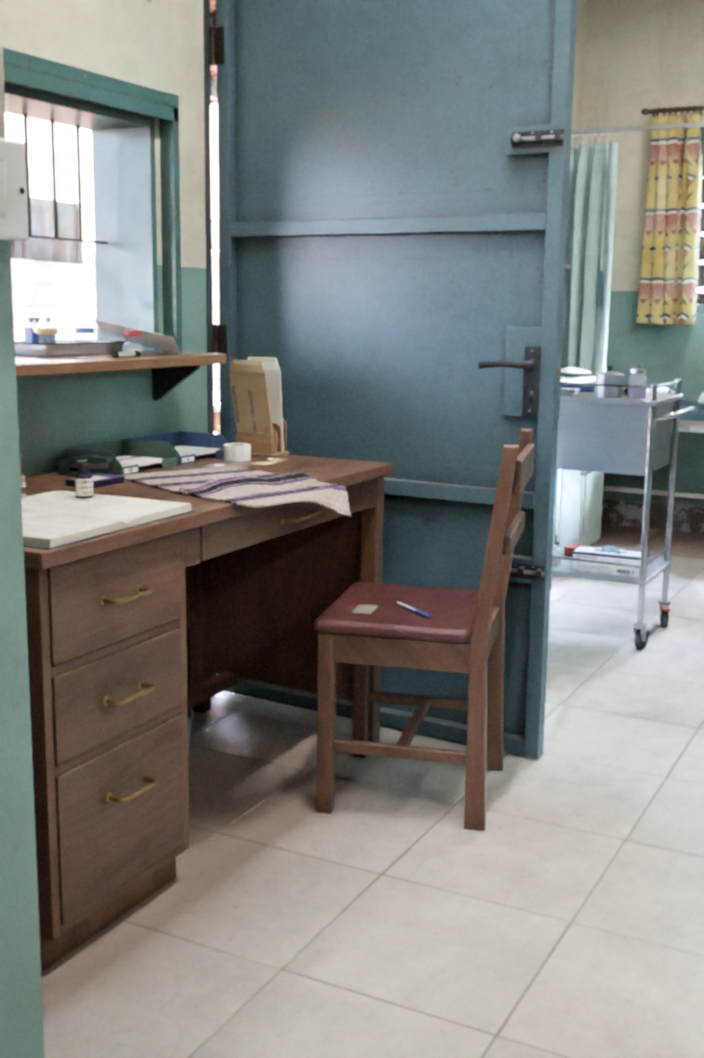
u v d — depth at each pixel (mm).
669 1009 1970
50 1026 1901
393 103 2995
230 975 2053
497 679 2931
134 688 2155
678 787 2889
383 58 2990
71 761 2022
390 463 3005
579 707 3462
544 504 2919
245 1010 1951
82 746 2038
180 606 2260
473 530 3070
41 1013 1227
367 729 3055
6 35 2536
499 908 2294
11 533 1118
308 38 3089
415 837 2597
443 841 2579
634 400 3902
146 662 2180
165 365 2850
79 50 2742
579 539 5274
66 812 2017
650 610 4593
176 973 2057
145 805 2221
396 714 3241
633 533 6181
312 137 3129
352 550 3073
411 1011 1954
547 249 2813
